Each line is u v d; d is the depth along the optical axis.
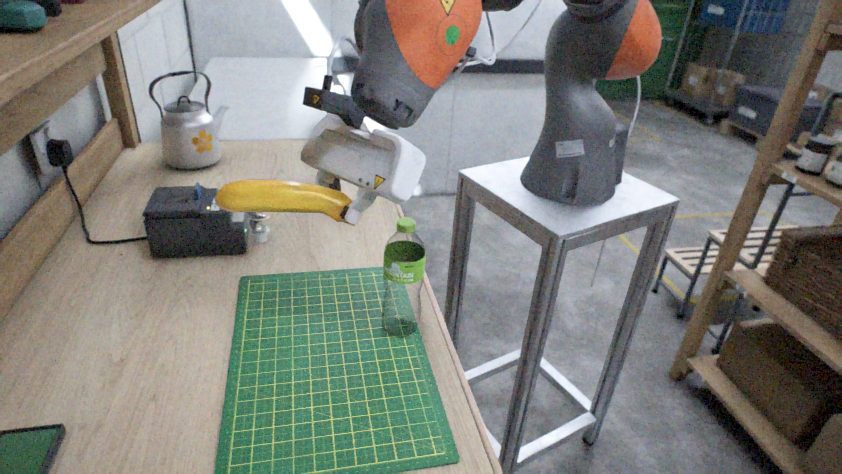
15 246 0.895
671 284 2.669
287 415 0.715
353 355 0.822
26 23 0.562
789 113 1.529
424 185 3.352
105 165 1.324
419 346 0.848
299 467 0.648
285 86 2.264
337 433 0.695
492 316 2.361
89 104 1.354
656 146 4.470
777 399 1.730
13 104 0.908
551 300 1.239
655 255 1.403
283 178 1.372
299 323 0.879
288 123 1.860
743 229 1.728
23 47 0.521
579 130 1.215
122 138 1.461
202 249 1.025
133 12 0.793
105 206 1.188
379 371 0.796
